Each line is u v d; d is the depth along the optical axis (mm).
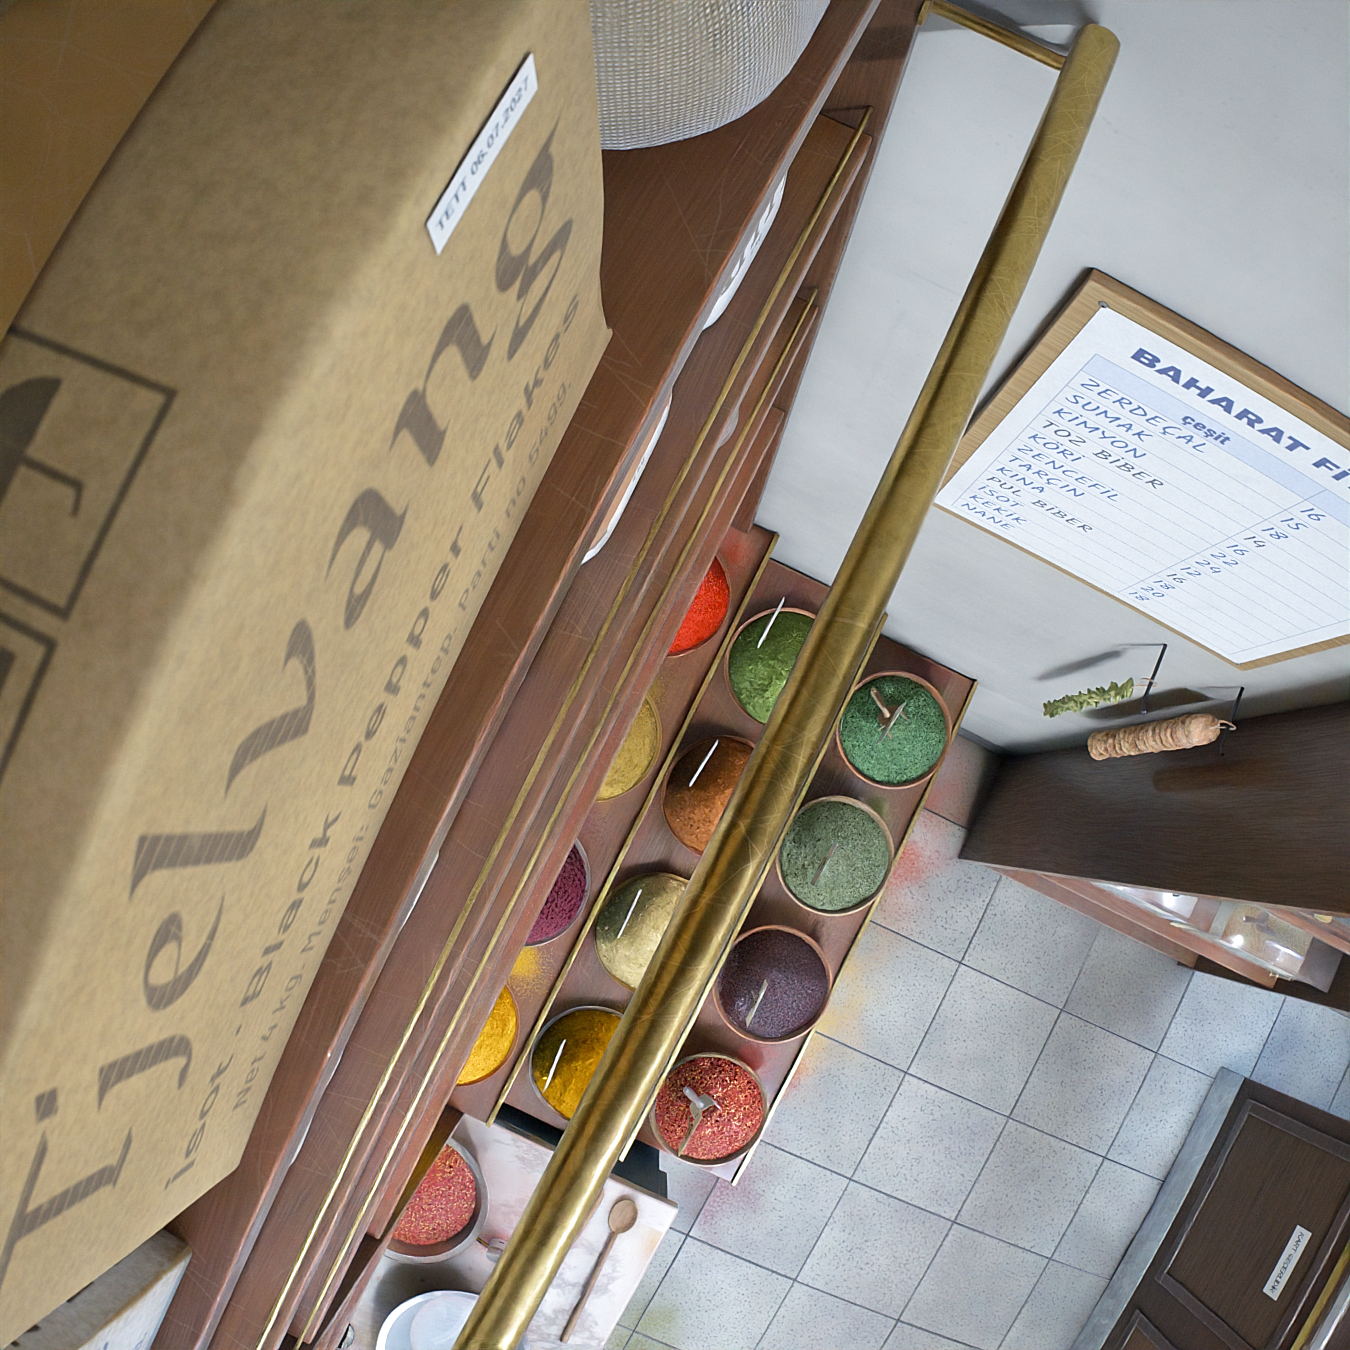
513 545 388
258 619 201
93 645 174
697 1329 2606
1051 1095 2655
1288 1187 2111
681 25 317
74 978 183
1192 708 1617
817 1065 2669
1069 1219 2623
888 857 2016
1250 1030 2663
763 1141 2658
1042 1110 2652
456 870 656
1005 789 2589
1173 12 487
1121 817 1826
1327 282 621
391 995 649
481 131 194
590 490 390
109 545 176
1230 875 1361
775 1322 2607
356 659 271
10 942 170
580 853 1766
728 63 344
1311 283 632
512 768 661
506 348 276
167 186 182
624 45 324
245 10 187
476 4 185
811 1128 2655
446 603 338
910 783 2019
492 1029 1653
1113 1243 2614
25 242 180
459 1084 1728
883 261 896
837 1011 2682
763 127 403
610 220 400
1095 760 2079
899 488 470
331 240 180
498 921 930
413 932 653
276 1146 369
